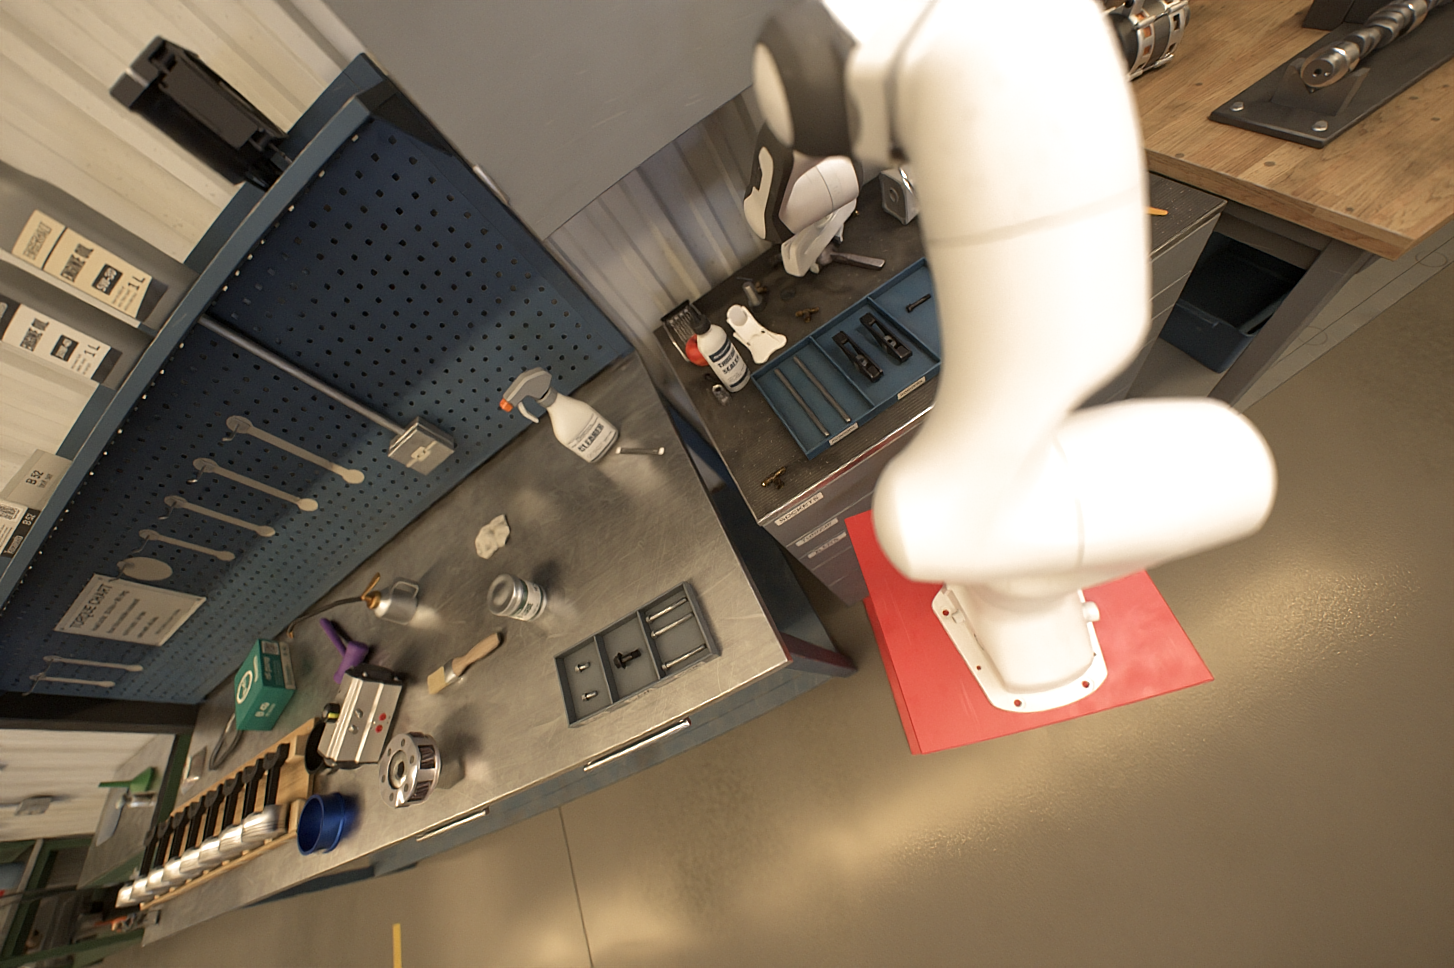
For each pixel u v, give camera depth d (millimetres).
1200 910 712
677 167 801
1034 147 169
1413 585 746
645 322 1038
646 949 1153
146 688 1223
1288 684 794
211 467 809
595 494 878
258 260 611
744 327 860
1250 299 998
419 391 890
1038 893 850
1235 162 551
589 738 646
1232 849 729
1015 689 453
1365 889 611
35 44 379
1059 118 161
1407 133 444
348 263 670
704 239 937
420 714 833
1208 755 815
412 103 591
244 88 499
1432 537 757
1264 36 611
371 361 804
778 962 1006
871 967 920
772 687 1195
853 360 709
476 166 433
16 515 554
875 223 858
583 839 1402
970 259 211
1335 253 495
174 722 1334
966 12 173
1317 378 989
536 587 813
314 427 849
